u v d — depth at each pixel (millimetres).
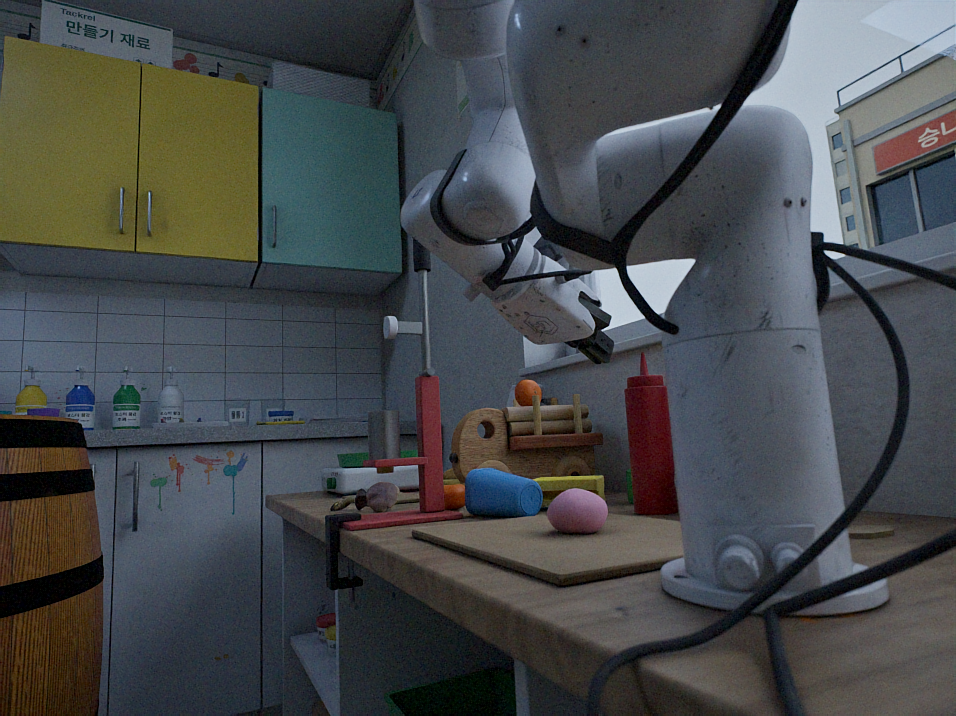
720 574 303
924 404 643
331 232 2050
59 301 1965
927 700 212
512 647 358
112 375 1996
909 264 343
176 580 1505
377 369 2389
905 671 238
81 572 1096
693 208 378
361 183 2126
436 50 430
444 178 554
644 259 419
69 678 1041
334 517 768
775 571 327
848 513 284
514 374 1453
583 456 1070
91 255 1795
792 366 346
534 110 347
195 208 1874
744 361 349
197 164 1897
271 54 2394
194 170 1891
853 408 711
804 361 348
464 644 1027
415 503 1065
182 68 2259
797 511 333
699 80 321
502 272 589
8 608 947
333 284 2239
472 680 966
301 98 2080
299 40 2338
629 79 324
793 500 334
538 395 1037
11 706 934
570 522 566
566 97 337
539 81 336
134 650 1445
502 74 532
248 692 1534
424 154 2044
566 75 330
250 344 2198
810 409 344
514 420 1043
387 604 982
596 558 454
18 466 1013
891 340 325
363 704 942
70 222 1723
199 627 1511
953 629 283
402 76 2272
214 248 1879
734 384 350
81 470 1160
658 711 248
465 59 427
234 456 1607
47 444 1077
